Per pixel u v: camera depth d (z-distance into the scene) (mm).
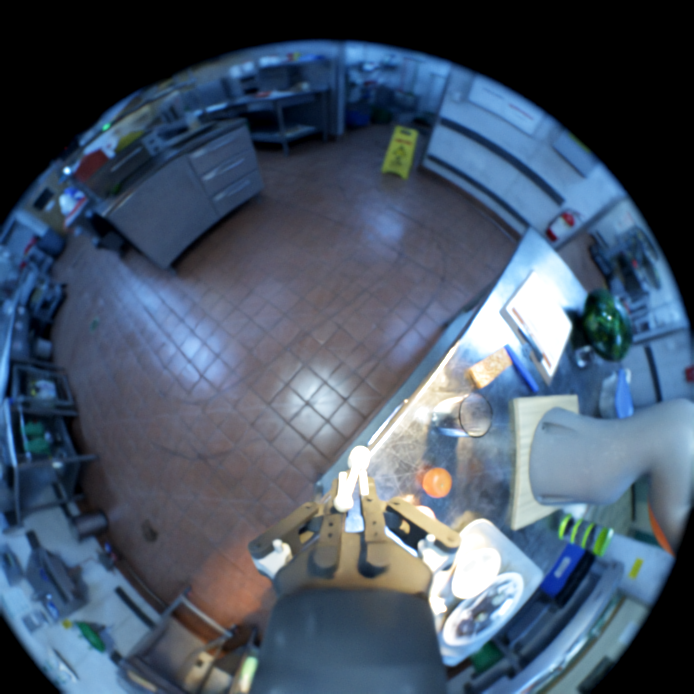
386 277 1299
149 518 1291
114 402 1326
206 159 631
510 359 375
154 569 1281
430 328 1283
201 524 1281
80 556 891
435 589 362
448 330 1025
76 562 811
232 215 1353
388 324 1291
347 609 55
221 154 659
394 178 1337
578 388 367
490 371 361
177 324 1326
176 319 1327
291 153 1379
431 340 1283
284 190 1349
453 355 379
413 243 1304
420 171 1303
